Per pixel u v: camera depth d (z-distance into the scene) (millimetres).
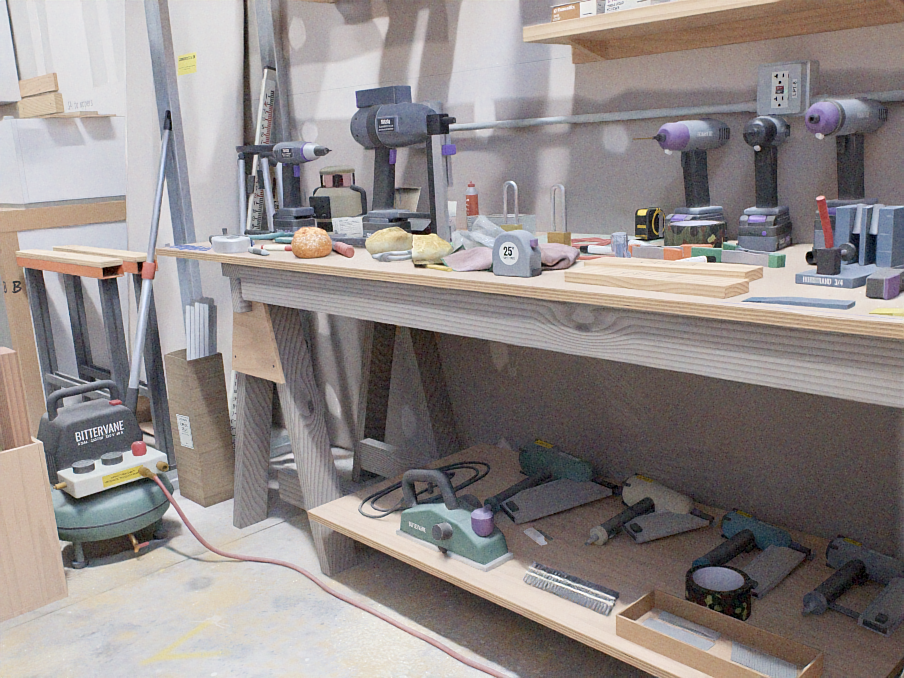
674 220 1775
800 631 1495
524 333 1478
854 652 1428
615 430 2197
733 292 1242
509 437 2475
